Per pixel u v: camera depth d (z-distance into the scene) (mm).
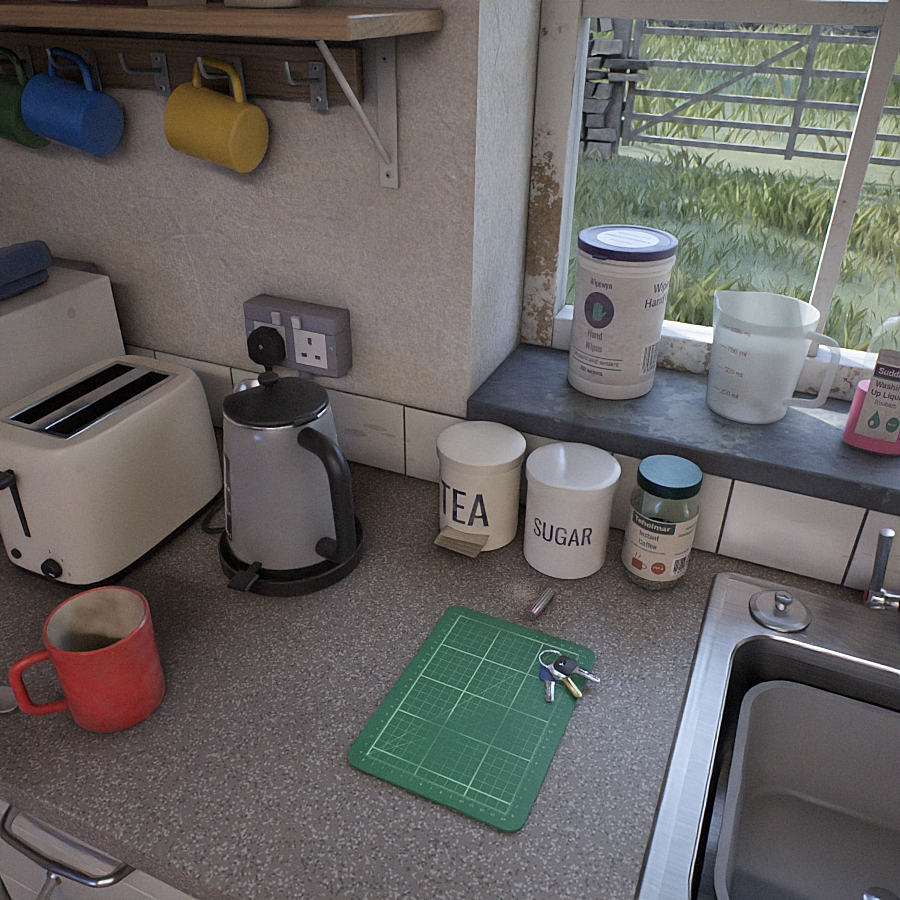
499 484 964
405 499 1114
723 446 948
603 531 949
